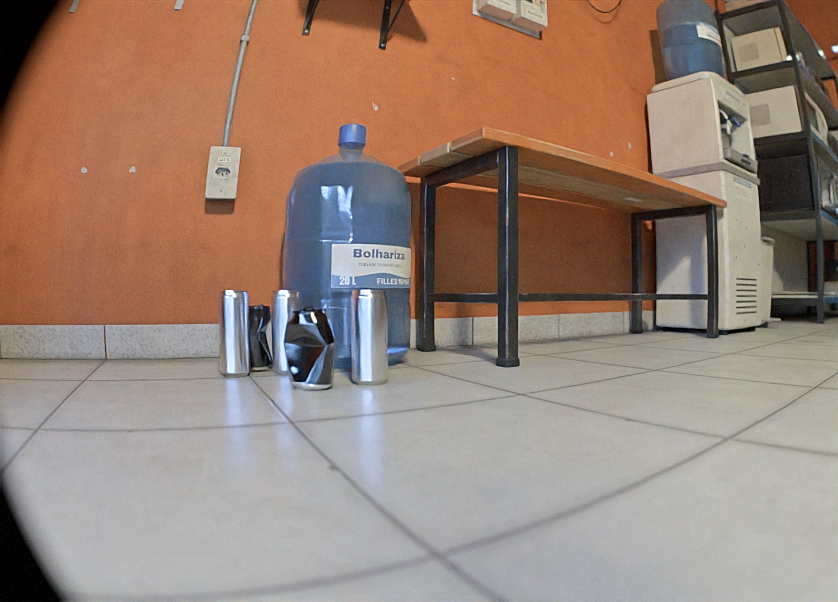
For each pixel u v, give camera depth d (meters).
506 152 0.936
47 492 0.194
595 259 1.655
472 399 0.653
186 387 0.614
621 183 1.249
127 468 0.283
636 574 0.212
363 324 0.725
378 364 0.733
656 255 1.793
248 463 0.351
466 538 0.260
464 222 1.340
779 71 2.174
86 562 0.145
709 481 0.329
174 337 0.876
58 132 0.660
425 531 0.267
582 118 1.622
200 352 0.914
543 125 1.512
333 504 0.295
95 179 0.744
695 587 0.191
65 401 0.419
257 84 0.974
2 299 0.587
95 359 0.752
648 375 0.825
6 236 0.589
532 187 1.332
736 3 2.288
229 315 0.724
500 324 0.952
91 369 0.646
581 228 1.614
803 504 0.260
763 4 2.089
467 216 1.345
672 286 1.732
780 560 0.198
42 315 0.666
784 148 2.331
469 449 0.435
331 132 1.101
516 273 0.951
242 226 0.979
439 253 1.294
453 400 0.645
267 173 1.010
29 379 0.478
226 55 0.915
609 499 0.314
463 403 0.628
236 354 0.729
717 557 0.217
